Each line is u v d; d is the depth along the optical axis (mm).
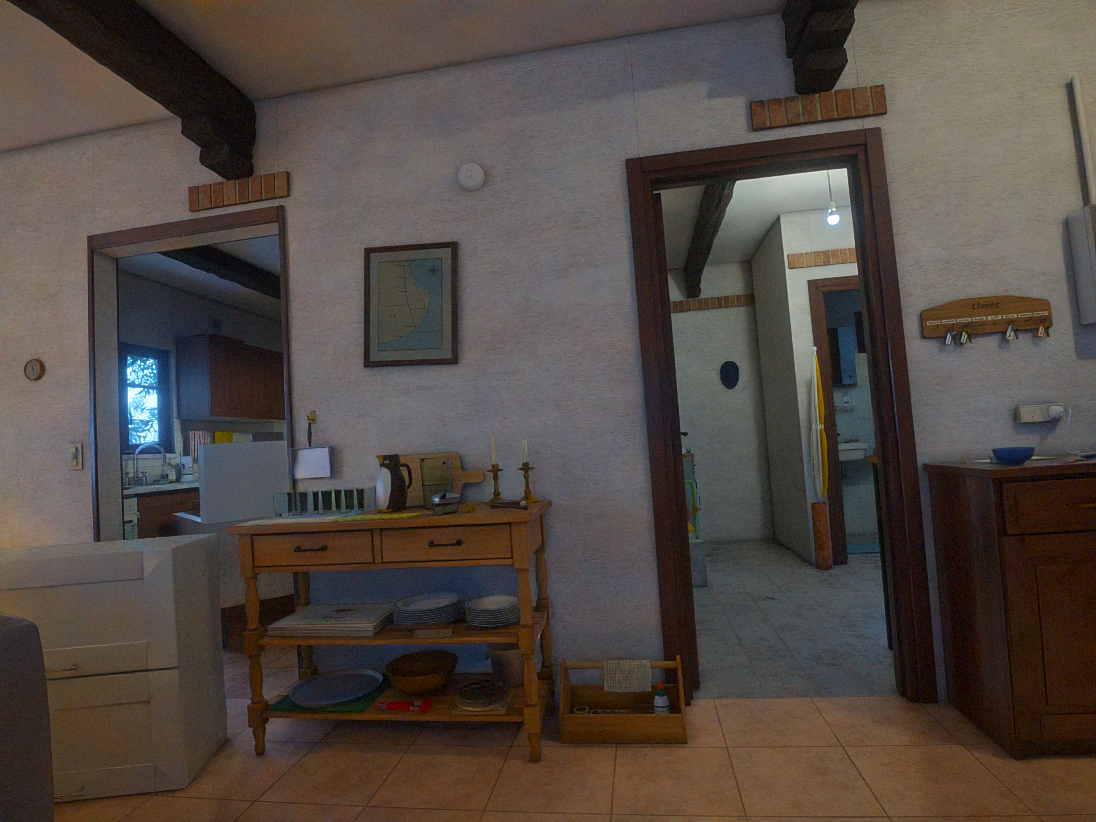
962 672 1915
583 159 2321
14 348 2702
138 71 2019
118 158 2659
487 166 2381
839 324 5383
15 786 1074
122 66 1983
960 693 1935
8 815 1061
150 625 1814
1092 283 1947
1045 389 2029
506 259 2351
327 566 1981
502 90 2386
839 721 1960
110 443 2674
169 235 2580
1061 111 2058
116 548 1903
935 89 2129
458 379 2359
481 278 2363
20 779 1082
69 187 2695
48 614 1779
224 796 1749
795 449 4458
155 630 1815
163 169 2618
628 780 1713
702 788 1645
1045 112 2066
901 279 2120
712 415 5522
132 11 1908
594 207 2305
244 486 3332
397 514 2014
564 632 2250
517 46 2335
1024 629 1634
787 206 4229
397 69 2423
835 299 5398
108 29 1812
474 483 2330
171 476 4780
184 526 3707
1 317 2722
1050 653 1623
